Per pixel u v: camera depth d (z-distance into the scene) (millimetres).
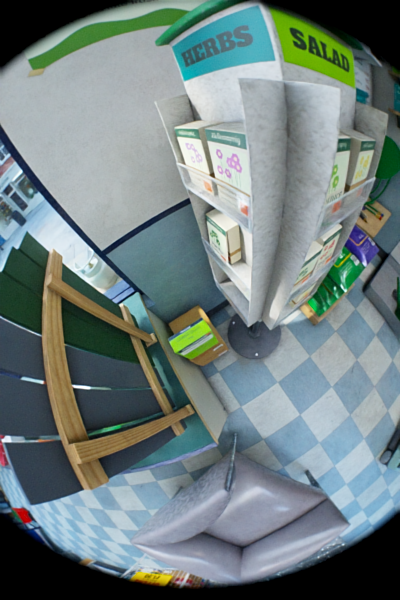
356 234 757
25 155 189
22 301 220
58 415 158
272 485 421
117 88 188
